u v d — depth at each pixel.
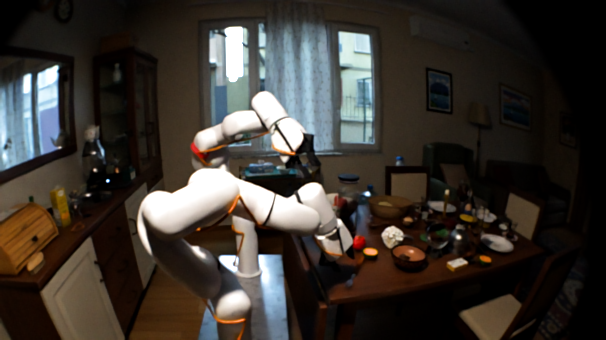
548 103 3.035
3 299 0.805
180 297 2.183
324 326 0.957
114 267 1.552
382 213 1.528
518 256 1.033
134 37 1.991
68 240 1.114
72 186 1.787
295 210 0.707
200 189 0.556
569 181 2.881
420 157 3.305
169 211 0.527
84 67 1.764
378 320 1.865
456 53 2.823
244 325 0.724
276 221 0.702
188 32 2.540
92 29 1.730
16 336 0.880
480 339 0.997
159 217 0.520
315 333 1.004
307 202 0.799
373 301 1.013
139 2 2.288
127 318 1.635
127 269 1.755
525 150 3.431
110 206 1.546
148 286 2.308
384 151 3.236
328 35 2.724
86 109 1.924
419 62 2.863
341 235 0.887
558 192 3.098
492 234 1.278
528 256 1.017
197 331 1.830
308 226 0.735
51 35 1.180
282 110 0.862
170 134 2.925
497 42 2.723
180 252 0.622
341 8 2.577
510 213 1.576
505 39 2.527
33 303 0.825
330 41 2.752
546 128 3.268
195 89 2.787
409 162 3.315
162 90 2.742
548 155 3.359
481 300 1.200
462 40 2.575
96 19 1.745
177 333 1.799
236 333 0.739
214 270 0.691
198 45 2.632
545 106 3.141
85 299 1.155
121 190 1.868
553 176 3.303
